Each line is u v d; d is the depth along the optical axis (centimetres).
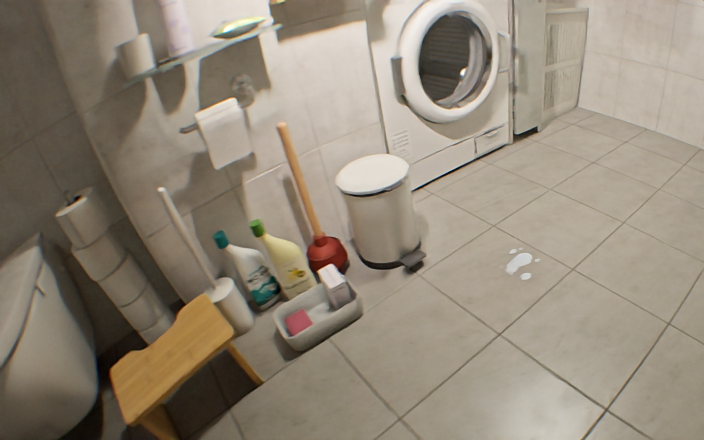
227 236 85.8
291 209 97.5
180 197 71.7
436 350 87.0
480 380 81.0
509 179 143.2
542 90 160.5
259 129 80.1
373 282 103.9
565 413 74.6
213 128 62.8
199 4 54.3
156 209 67.9
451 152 141.8
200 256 81.7
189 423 69.5
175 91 60.2
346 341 88.9
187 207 74.1
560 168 149.3
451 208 129.5
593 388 78.6
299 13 72.3
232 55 66.1
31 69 40.4
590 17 168.0
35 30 37.2
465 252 112.3
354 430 72.0
